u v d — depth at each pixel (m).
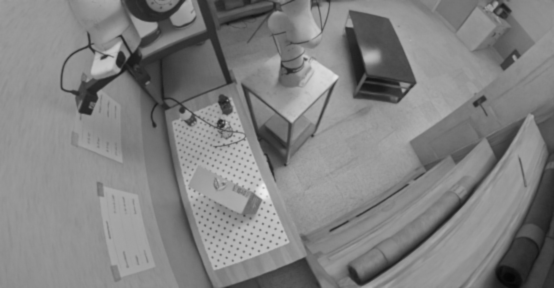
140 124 0.671
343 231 1.080
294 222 1.602
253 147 0.888
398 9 2.975
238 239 0.738
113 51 0.232
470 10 2.271
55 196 0.203
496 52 2.861
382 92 1.933
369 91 1.927
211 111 0.949
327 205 1.661
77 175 0.283
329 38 2.444
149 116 0.775
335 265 0.675
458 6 2.474
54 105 0.243
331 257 0.669
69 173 0.259
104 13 0.180
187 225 0.761
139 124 0.663
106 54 0.223
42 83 0.205
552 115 0.408
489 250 0.334
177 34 0.655
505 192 0.397
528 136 0.489
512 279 0.242
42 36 0.188
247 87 1.011
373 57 1.751
